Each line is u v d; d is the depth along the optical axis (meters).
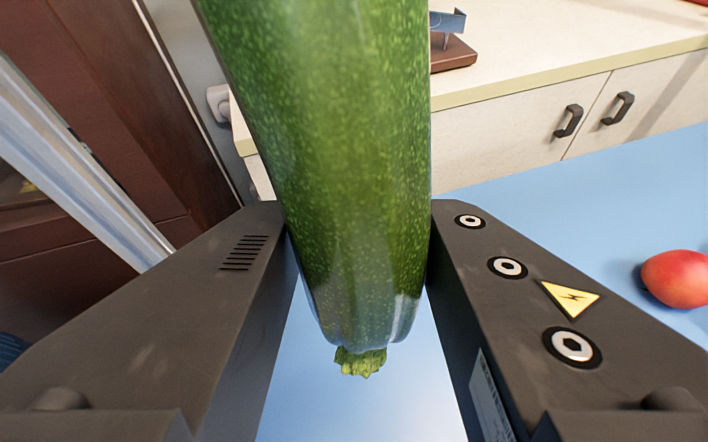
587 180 0.421
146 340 0.053
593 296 0.061
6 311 0.598
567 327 0.054
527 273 0.067
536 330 0.054
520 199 0.408
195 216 0.580
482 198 0.413
